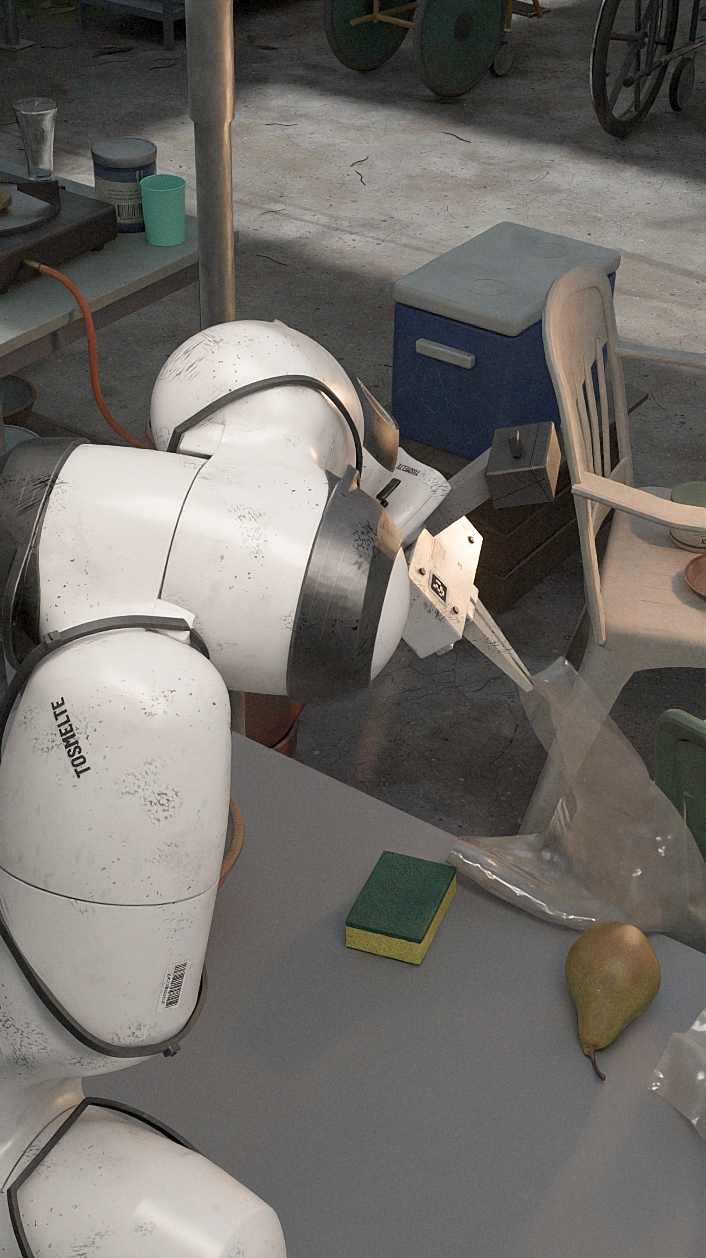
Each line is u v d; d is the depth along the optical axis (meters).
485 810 2.834
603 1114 1.349
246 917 1.521
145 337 4.296
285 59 6.242
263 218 4.966
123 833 0.744
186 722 0.749
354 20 5.925
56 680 0.750
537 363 3.133
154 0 6.357
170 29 6.251
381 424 1.197
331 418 0.890
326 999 1.443
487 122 5.705
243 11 6.755
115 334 4.307
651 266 4.730
